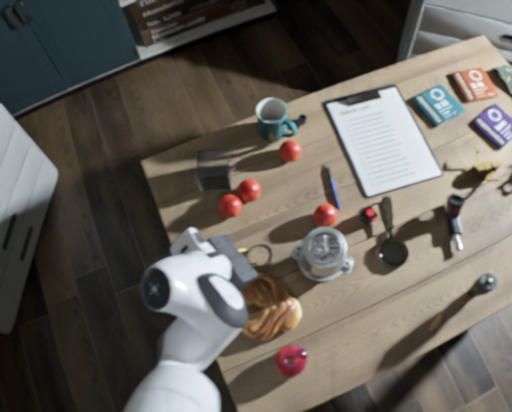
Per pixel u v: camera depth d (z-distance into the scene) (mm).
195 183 1193
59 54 2027
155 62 2417
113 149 2211
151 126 2247
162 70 2390
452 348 1730
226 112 2247
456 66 1294
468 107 1233
